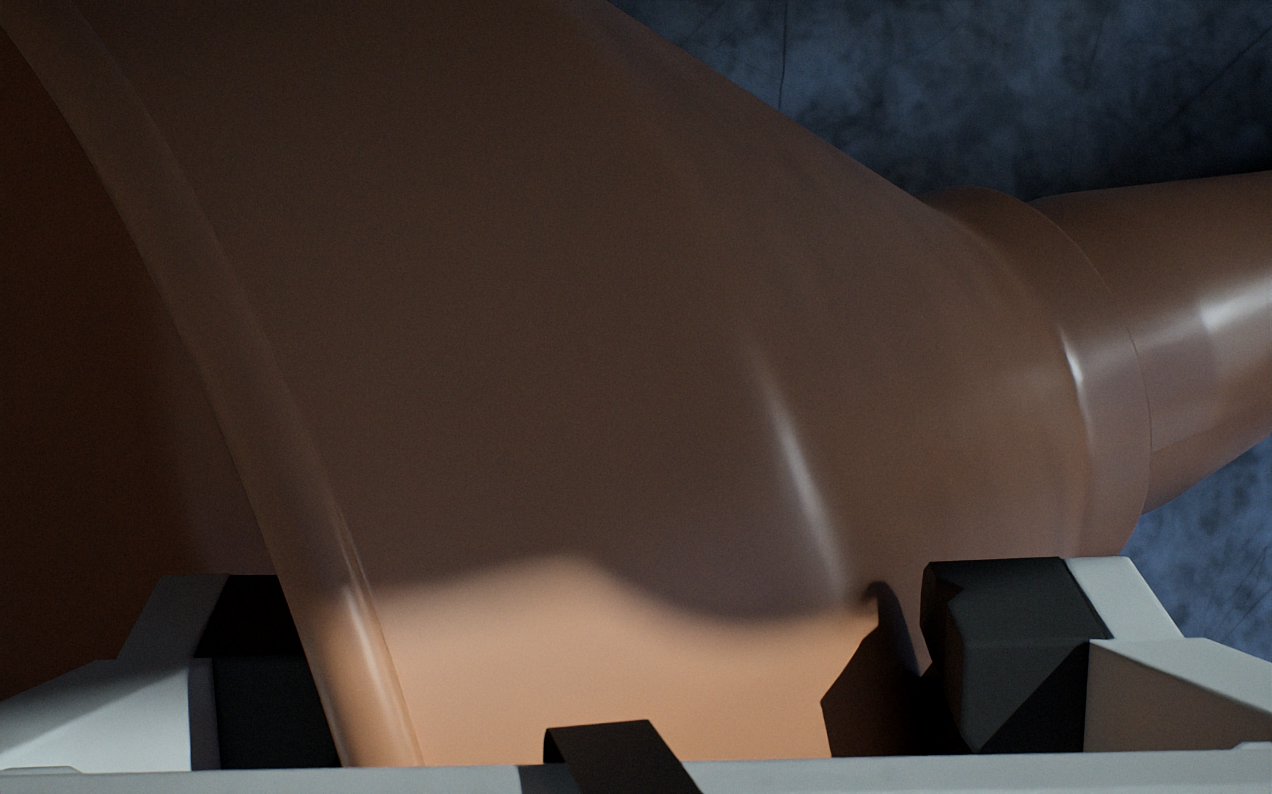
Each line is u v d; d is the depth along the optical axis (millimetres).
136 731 123
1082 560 142
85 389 249
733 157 157
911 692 147
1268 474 299
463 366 130
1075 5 279
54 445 249
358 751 119
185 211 125
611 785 88
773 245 152
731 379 138
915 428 162
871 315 164
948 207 225
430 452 127
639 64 155
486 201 136
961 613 134
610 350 135
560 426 131
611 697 129
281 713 130
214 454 258
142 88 134
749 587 135
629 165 142
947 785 92
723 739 133
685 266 140
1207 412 232
